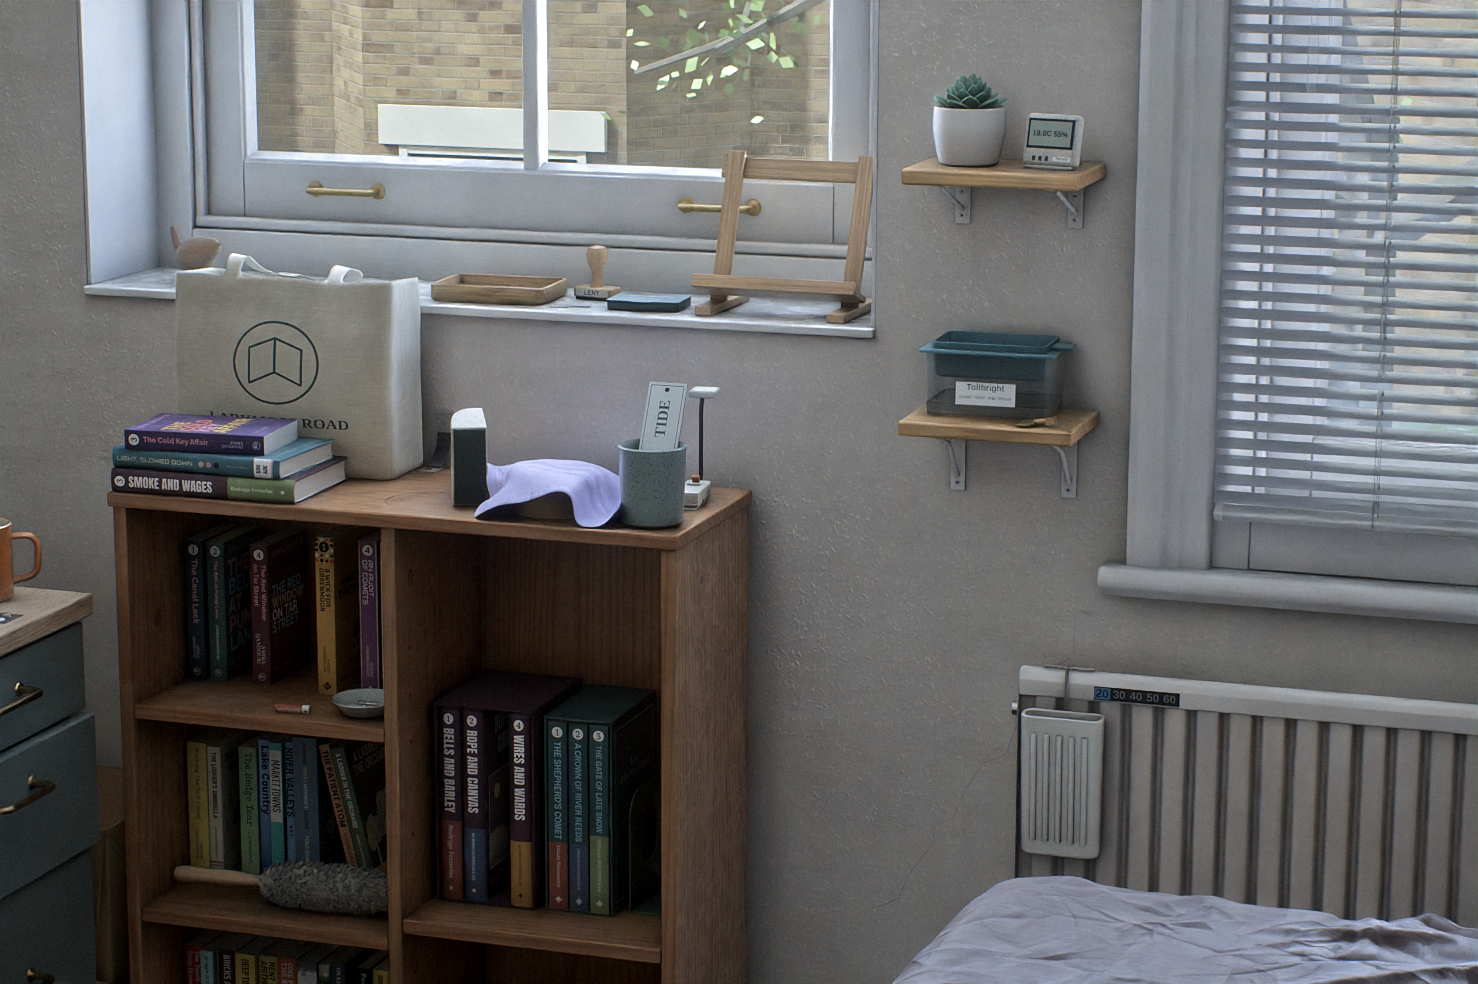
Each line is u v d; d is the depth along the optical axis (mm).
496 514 3845
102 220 4270
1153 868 3846
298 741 4095
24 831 3847
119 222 4313
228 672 4126
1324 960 3108
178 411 4106
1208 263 3769
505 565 4109
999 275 3865
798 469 3993
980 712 3979
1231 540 3839
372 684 4047
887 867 4058
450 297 4114
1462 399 3695
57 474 4325
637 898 4000
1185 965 3092
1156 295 3786
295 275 4200
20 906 3874
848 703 4032
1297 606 3792
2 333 4309
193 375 4087
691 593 3812
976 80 3743
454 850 4011
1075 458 3875
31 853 3866
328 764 4093
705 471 4032
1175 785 3807
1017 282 3860
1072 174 3671
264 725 3967
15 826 3826
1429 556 3768
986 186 3695
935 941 3180
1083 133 3800
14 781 3817
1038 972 3064
